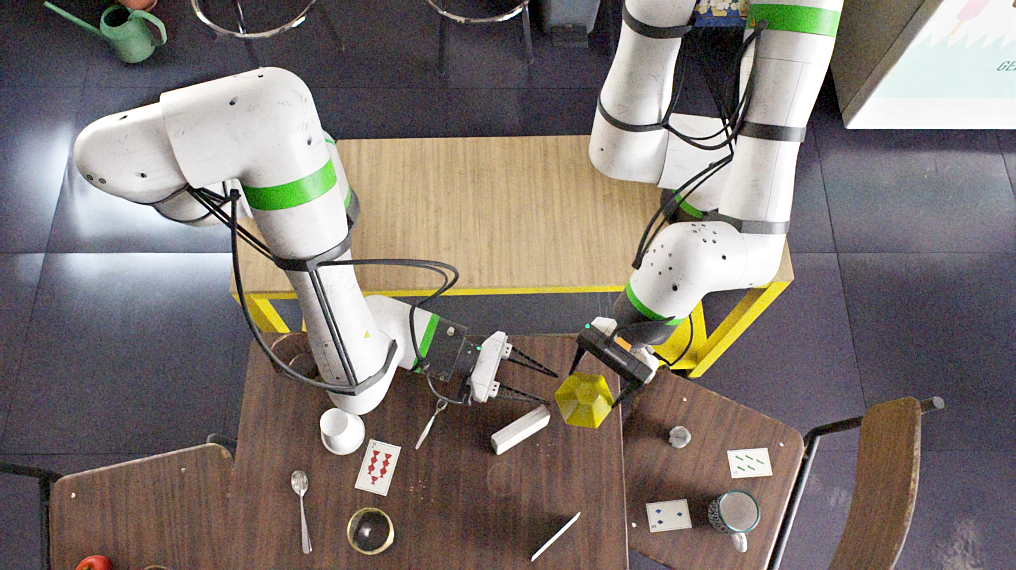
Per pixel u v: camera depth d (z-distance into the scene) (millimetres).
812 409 2227
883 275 2388
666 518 1670
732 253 1129
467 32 2713
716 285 1141
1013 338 2316
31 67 2633
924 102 2365
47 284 2339
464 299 2071
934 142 2570
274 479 1403
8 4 2731
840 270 2392
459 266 1558
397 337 1286
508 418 1450
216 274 2359
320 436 1433
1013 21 2034
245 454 1419
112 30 2525
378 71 2646
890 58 2210
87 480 1684
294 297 1574
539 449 1429
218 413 2200
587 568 1353
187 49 2670
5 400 2205
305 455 1419
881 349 2298
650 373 1197
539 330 2042
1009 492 2147
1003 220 2465
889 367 2277
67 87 2605
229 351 2268
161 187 997
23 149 2513
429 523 1378
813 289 2367
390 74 2643
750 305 1705
